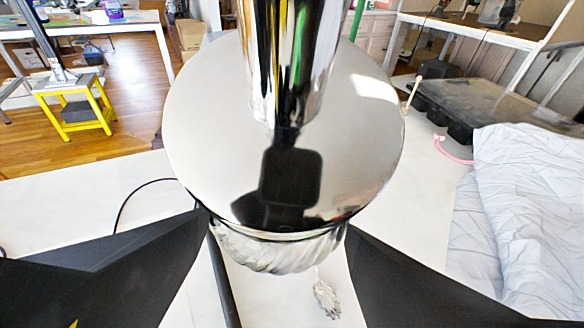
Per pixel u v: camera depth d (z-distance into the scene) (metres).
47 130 2.160
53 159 1.855
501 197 0.387
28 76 3.058
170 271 0.071
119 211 0.376
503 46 2.855
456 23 1.980
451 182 0.463
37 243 0.333
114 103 2.603
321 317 0.276
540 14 2.175
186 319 0.269
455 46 3.366
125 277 0.052
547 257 0.285
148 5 4.687
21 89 2.764
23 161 1.824
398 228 0.376
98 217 0.371
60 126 1.929
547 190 0.375
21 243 0.331
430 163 0.506
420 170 0.487
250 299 0.289
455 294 0.054
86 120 2.015
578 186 0.357
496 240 0.359
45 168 1.773
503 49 2.862
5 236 0.339
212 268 0.316
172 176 0.447
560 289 0.262
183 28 2.938
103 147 1.995
